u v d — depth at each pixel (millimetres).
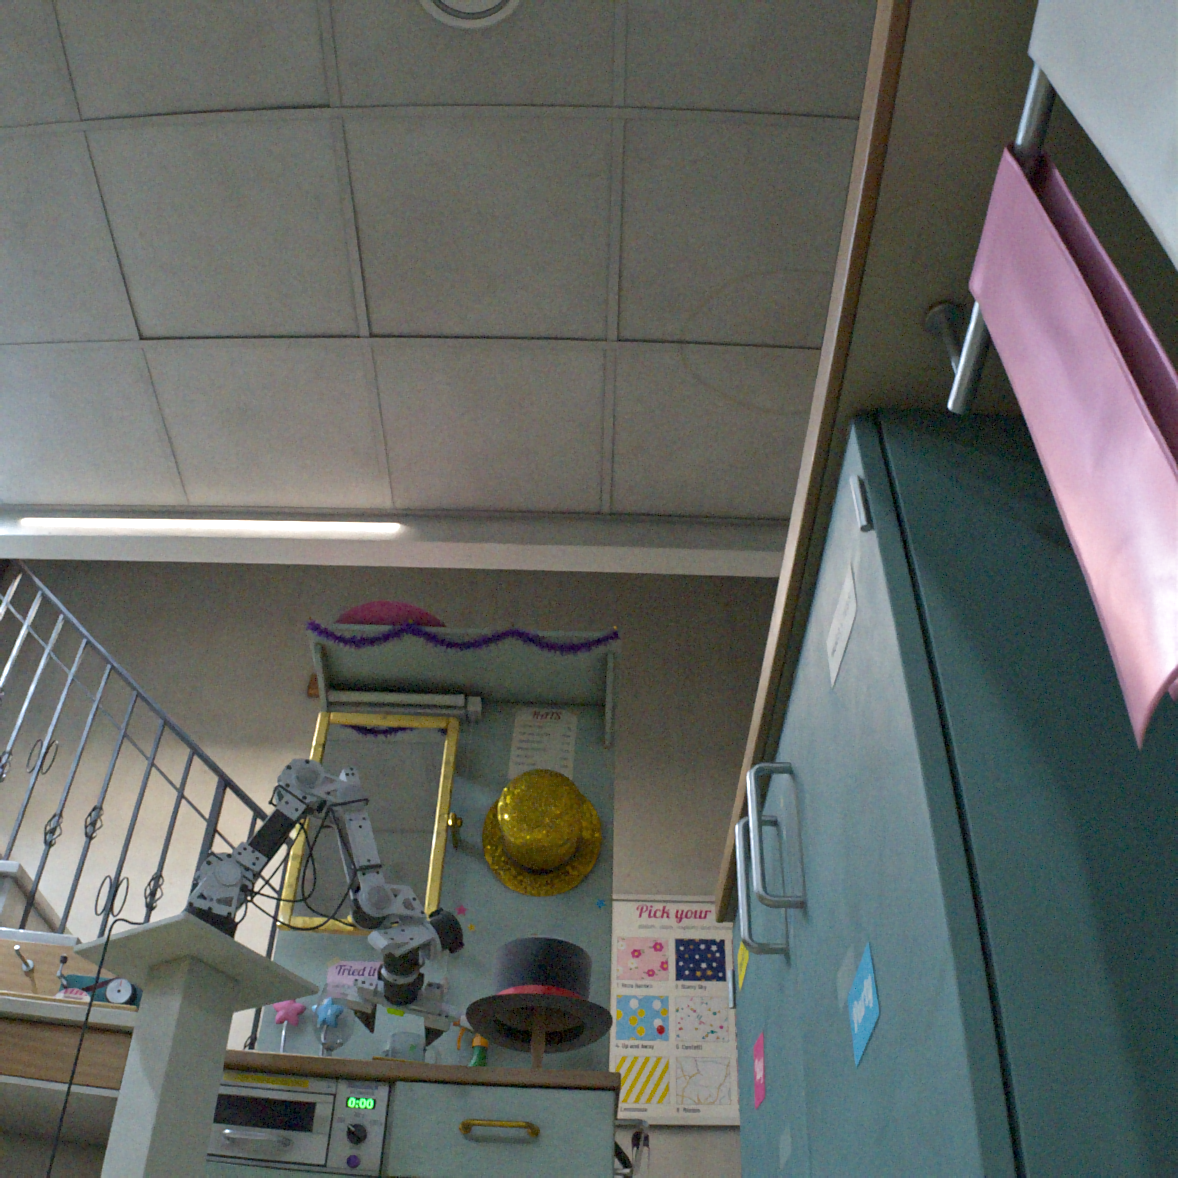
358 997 1852
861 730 781
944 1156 535
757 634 4317
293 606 4391
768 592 4460
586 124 2325
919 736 646
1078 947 552
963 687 665
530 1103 1794
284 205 2482
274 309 2697
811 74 2219
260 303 2684
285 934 2403
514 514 3177
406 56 2216
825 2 2101
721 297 2641
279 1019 2233
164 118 2311
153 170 2410
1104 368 487
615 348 2755
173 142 2358
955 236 730
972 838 597
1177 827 598
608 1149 1744
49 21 2132
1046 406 551
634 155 2377
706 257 2562
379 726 2665
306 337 2759
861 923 752
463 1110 1784
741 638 4303
